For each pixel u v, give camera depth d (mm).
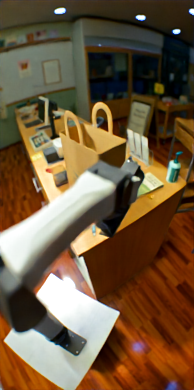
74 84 3680
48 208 205
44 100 1069
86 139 709
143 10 1887
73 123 1646
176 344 812
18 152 3345
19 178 2573
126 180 267
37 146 1236
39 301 157
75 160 595
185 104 2850
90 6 1793
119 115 4318
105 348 876
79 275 1372
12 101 3083
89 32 2531
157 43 3422
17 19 1691
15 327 132
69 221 193
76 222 204
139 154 996
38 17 1914
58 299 490
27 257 147
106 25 2562
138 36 3063
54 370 293
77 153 556
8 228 1795
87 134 682
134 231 742
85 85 3317
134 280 1302
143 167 969
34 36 2418
